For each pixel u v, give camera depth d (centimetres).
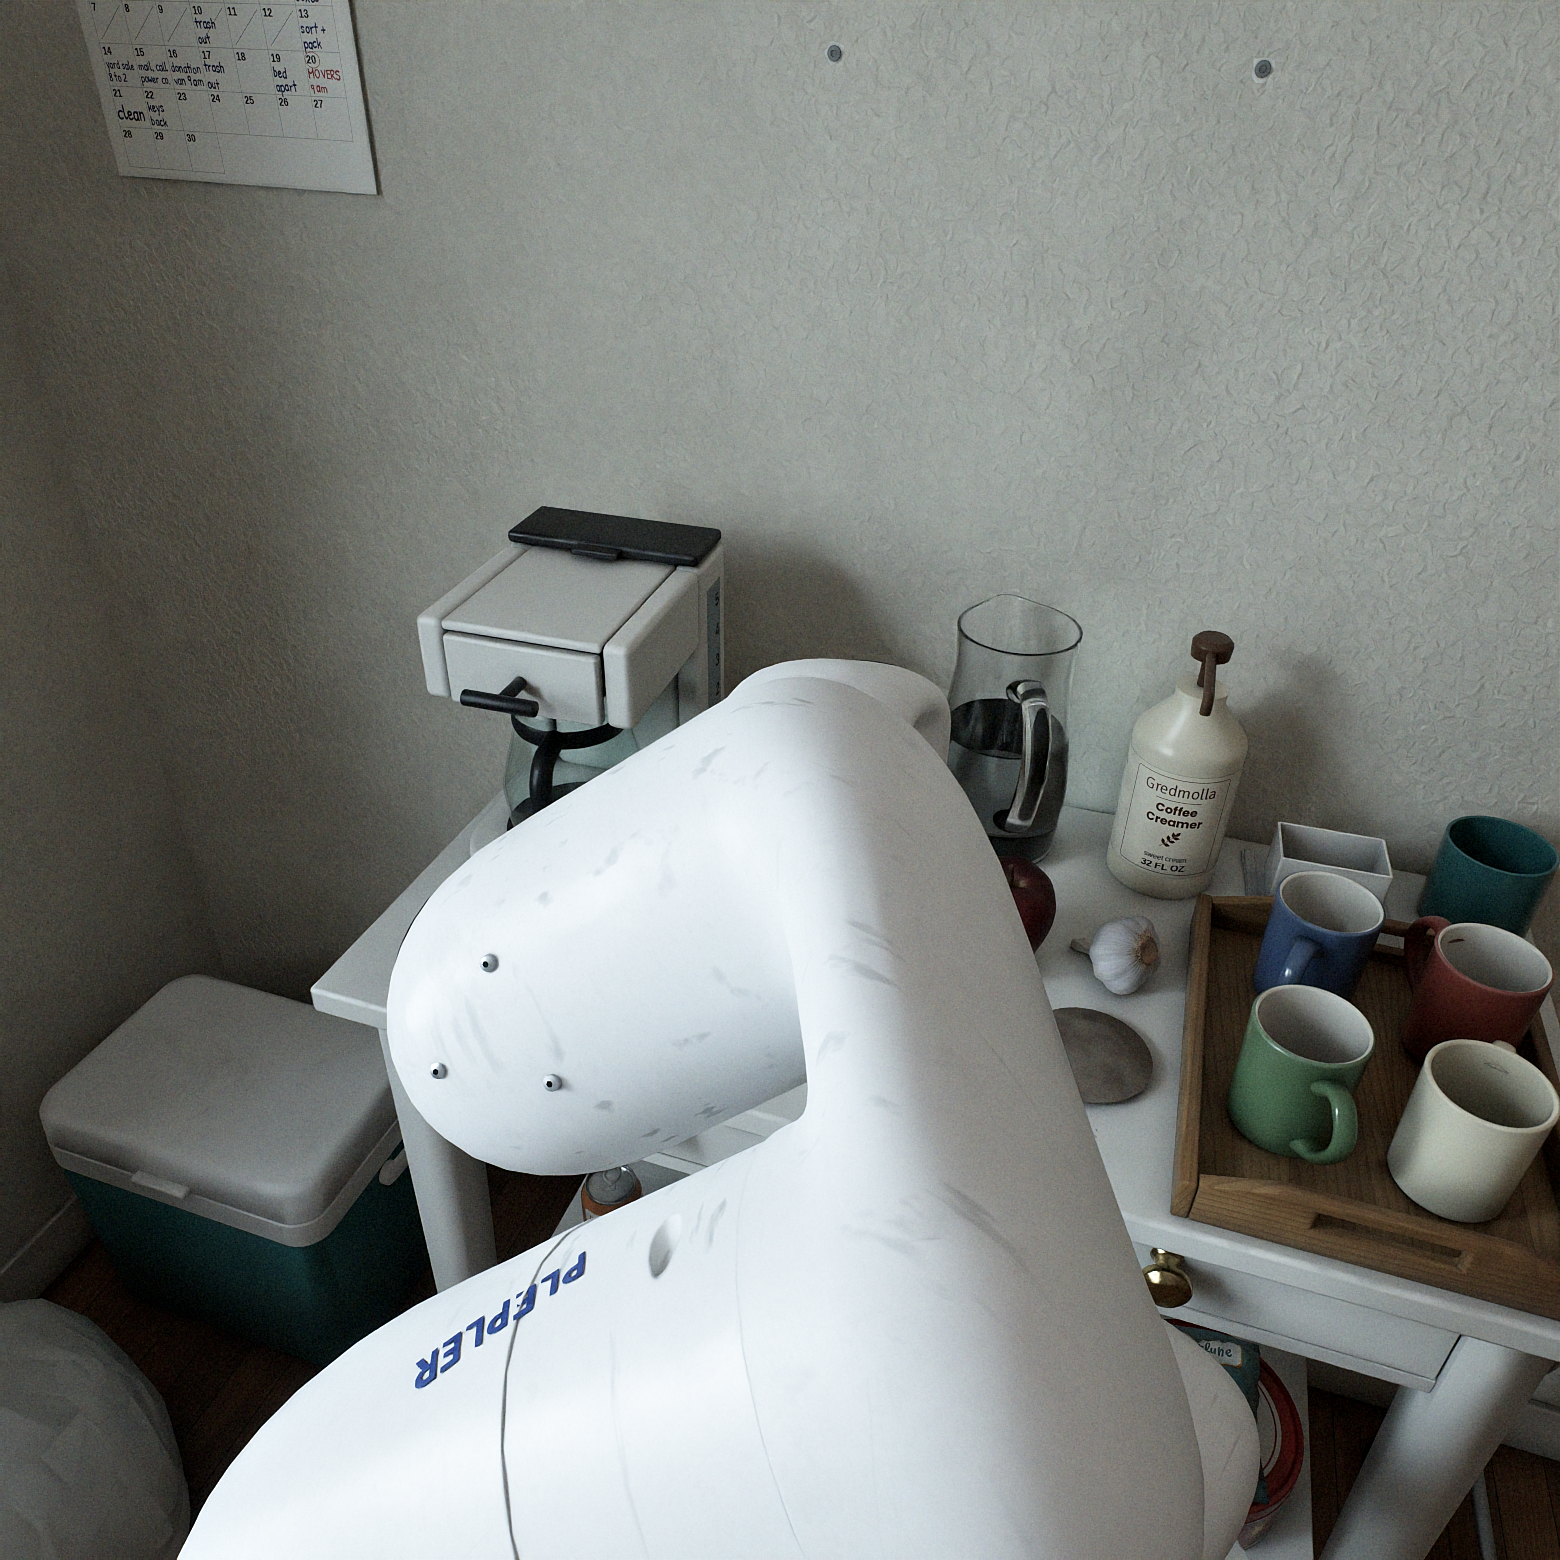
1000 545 103.4
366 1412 18.5
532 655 85.5
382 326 111.7
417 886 100.6
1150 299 89.7
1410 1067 84.4
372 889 154.3
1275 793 107.2
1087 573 102.2
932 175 90.1
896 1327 14.6
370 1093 135.9
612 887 24.1
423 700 134.4
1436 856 97.5
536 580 92.9
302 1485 18.3
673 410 106.7
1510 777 99.6
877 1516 14.0
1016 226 90.1
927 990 18.6
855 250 94.7
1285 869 97.4
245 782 151.5
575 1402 16.4
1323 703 101.5
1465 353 85.1
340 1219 131.6
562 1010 24.4
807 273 96.8
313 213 108.0
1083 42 82.8
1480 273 82.3
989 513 102.3
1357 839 100.0
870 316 97.0
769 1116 80.9
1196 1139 75.8
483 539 120.5
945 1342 14.4
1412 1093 74.2
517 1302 18.4
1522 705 96.3
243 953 170.8
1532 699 95.8
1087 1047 84.8
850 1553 14.1
